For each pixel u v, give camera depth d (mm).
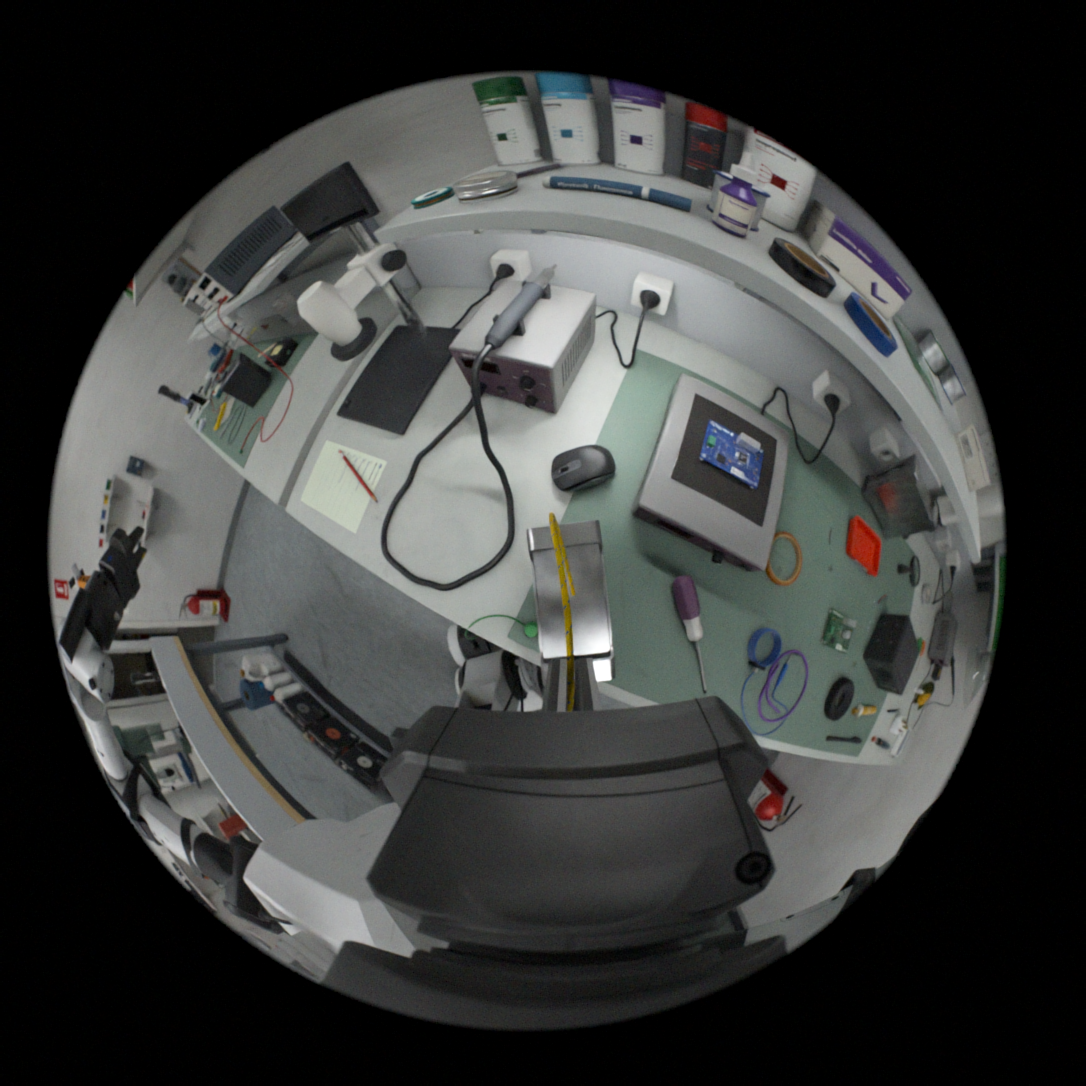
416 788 53
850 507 357
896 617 255
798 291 85
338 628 1483
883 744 230
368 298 598
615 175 121
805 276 74
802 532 379
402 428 489
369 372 523
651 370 447
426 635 1397
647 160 92
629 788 50
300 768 1463
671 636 404
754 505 341
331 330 308
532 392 414
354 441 526
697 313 374
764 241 91
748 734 59
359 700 1424
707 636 394
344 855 127
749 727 358
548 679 122
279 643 1467
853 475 360
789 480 390
